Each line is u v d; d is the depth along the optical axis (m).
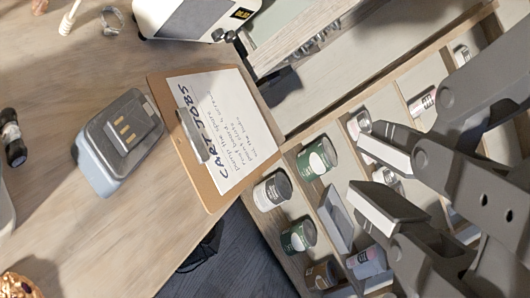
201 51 0.638
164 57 0.525
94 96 0.362
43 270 0.216
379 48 1.630
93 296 0.253
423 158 0.084
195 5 0.467
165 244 0.369
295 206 2.104
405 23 1.532
